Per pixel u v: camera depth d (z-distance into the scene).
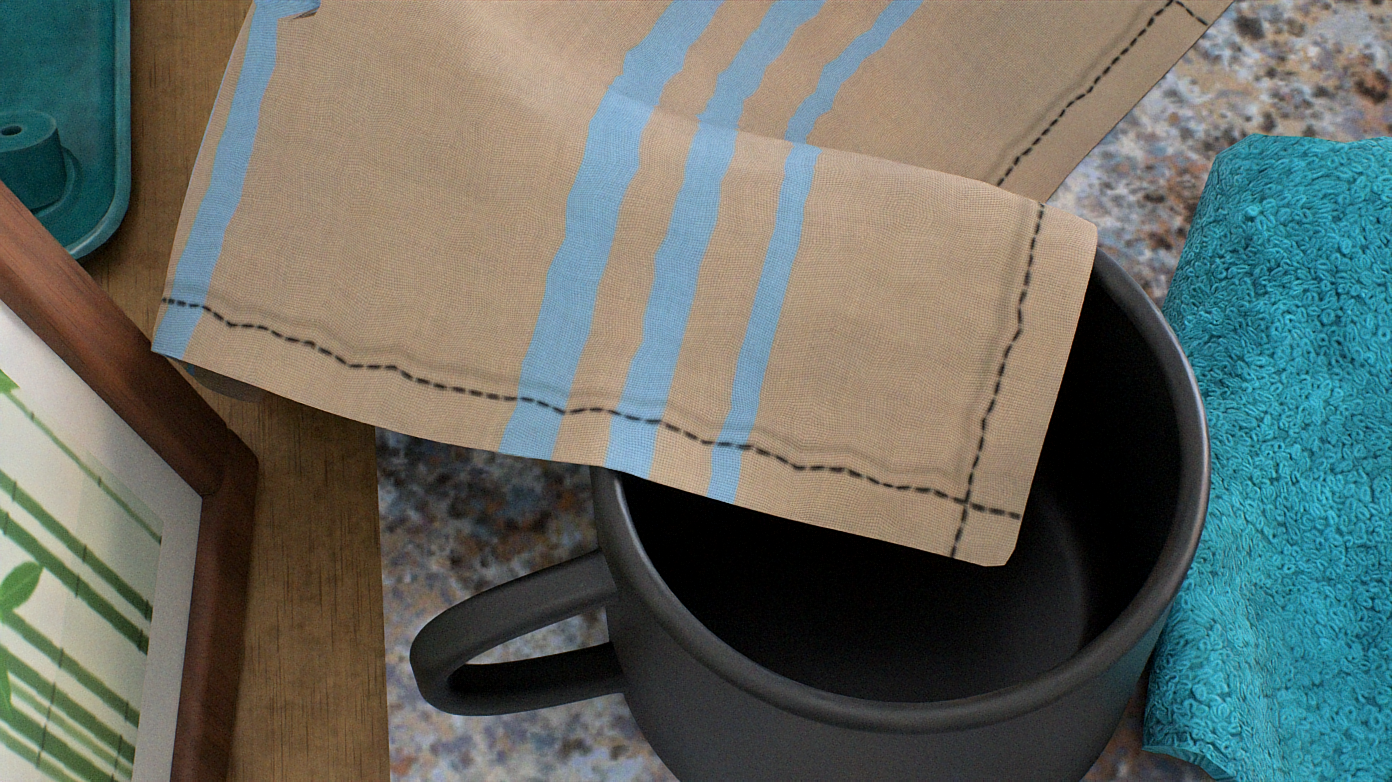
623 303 0.343
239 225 0.363
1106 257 0.348
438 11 0.361
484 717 0.389
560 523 0.405
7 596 0.325
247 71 0.371
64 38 0.451
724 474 0.337
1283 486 0.384
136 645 0.363
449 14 0.361
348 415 0.347
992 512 0.347
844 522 0.342
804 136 0.416
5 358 0.332
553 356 0.341
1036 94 0.445
